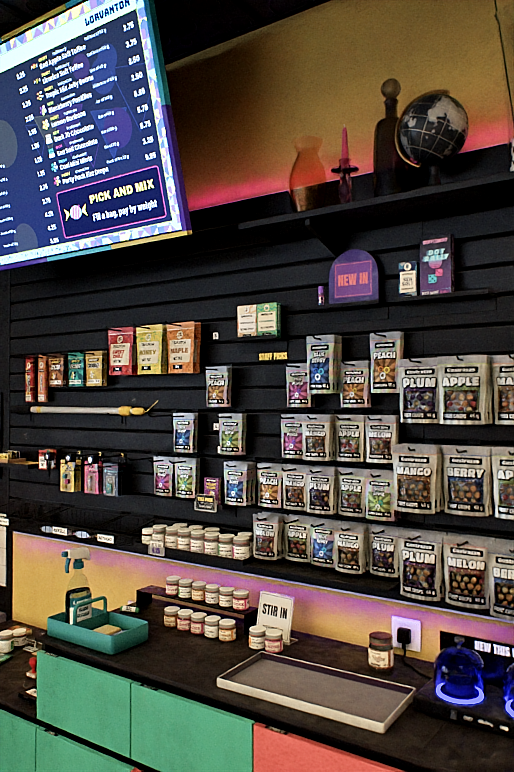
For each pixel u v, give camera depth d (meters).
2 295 2.923
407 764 1.366
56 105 2.054
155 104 1.847
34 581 2.765
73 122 2.033
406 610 1.838
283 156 2.093
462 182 1.545
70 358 2.560
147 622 1.951
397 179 1.852
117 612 2.216
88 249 2.125
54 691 1.935
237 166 2.196
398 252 1.847
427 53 1.828
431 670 1.735
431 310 1.786
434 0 1.819
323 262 1.982
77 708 1.877
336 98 1.988
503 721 1.390
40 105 2.092
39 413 2.732
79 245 2.149
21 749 2.018
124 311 2.459
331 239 1.919
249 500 2.052
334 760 1.413
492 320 1.698
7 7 2.038
